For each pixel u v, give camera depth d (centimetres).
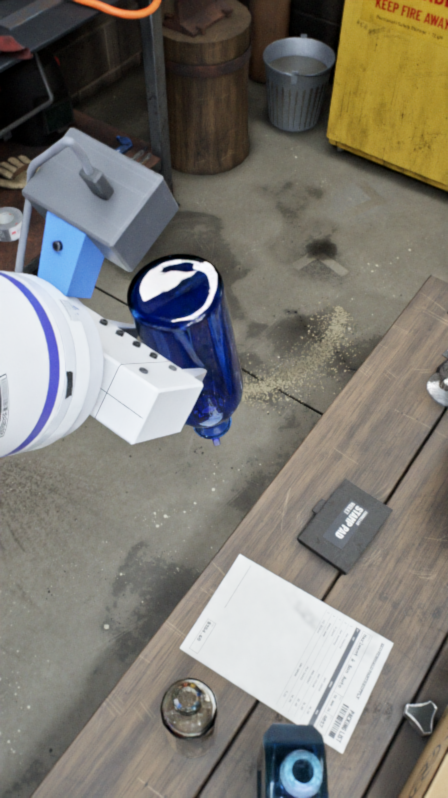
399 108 249.5
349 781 74.7
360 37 240.3
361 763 75.8
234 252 248.8
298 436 202.7
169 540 183.2
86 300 234.3
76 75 293.6
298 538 89.9
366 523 91.2
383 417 102.8
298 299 235.3
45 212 37.2
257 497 190.9
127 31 306.1
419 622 84.9
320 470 97.4
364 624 84.7
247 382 214.1
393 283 240.2
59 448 199.7
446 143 247.8
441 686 80.5
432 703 77.5
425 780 64.1
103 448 199.8
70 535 183.8
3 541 182.7
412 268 244.6
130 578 177.0
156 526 185.5
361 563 89.4
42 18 173.5
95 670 163.6
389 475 97.0
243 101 262.0
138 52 318.9
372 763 75.8
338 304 234.1
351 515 91.8
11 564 178.9
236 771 75.2
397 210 263.2
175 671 81.3
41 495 190.8
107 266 244.1
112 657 165.4
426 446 99.9
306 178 274.3
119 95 308.3
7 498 190.1
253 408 208.5
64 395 35.4
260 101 306.3
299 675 81.0
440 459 98.6
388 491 95.6
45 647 166.7
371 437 100.7
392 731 77.7
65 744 154.3
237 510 188.5
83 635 168.4
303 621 84.8
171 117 260.6
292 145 287.2
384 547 90.7
